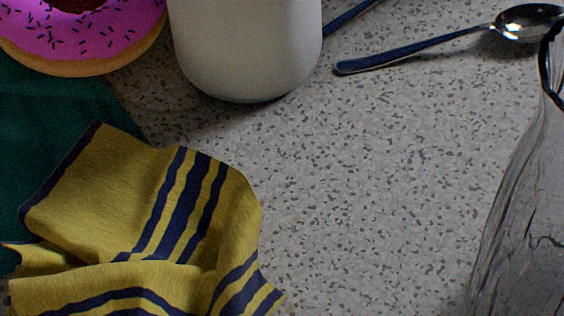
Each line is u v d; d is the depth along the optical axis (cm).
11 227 83.0
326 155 86.3
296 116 87.7
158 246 82.5
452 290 81.7
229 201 82.8
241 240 79.6
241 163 85.8
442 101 88.5
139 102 87.9
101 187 84.4
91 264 81.6
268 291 81.1
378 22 91.6
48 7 87.3
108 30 86.2
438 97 88.7
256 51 83.9
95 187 84.4
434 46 89.7
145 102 87.9
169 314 79.0
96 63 86.5
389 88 89.0
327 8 92.1
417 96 88.7
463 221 84.1
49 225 81.1
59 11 87.3
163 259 81.4
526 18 91.6
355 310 80.9
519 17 91.6
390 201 84.7
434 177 85.7
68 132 86.5
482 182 85.6
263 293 81.0
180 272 80.0
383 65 89.9
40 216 81.7
